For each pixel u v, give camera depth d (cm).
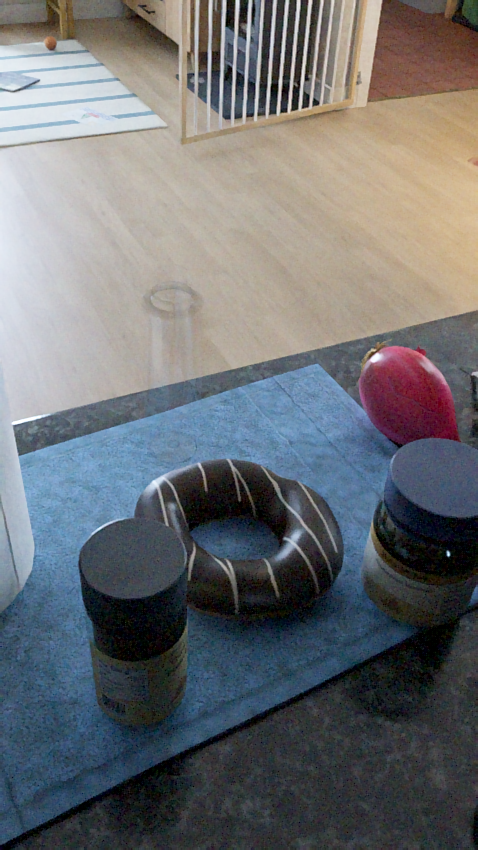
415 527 37.5
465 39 471.1
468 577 39.3
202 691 38.9
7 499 38.7
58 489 48.8
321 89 348.6
